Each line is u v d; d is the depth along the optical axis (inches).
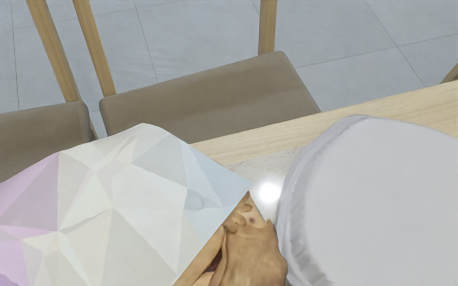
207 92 35.30
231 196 15.83
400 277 15.10
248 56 61.15
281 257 15.17
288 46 62.61
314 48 62.66
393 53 62.95
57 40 30.91
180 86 35.49
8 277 13.86
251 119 34.09
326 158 17.47
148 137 17.30
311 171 17.15
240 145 19.76
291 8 67.01
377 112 21.18
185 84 35.63
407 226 16.15
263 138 20.03
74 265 14.11
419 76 60.81
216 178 16.36
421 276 15.18
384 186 16.98
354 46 63.30
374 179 17.12
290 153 19.53
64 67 32.59
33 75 57.32
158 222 15.07
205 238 14.99
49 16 29.60
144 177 16.05
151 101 34.52
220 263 14.76
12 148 31.59
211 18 64.89
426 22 66.90
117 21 63.52
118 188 15.66
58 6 64.56
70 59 59.14
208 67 59.66
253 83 36.07
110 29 62.57
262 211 17.95
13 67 57.87
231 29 63.86
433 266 15.40
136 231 14.87
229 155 19.44
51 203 15.32
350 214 16.24
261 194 18.36
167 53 60.65
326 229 15.85
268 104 34.97
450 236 16.06
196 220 15.17
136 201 15.47
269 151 19.66
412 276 15.15
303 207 16.36
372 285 14.88
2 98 55.07
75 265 14.10
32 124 32.78
